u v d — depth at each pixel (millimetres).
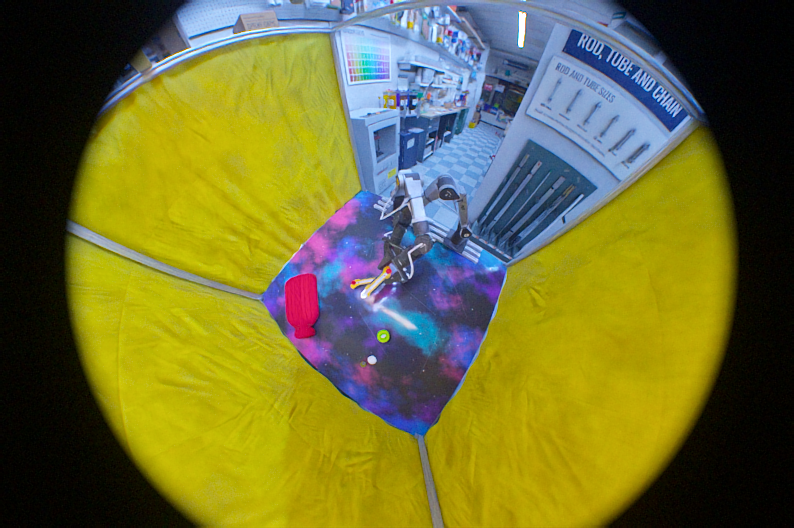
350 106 1158
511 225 1369
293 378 359
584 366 131
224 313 316
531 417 156
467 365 517
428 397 460
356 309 624
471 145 3056
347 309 622
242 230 403
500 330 492
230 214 332
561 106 352
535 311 372
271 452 98
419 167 2320
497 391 299
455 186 446
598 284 181
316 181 617
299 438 171
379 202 886
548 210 928
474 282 688
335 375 489
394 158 1662
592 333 149
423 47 1000
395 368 517
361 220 845
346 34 451
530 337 328
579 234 288
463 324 600
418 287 676
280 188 476
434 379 496
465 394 416
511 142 770
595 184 509
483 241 1511
